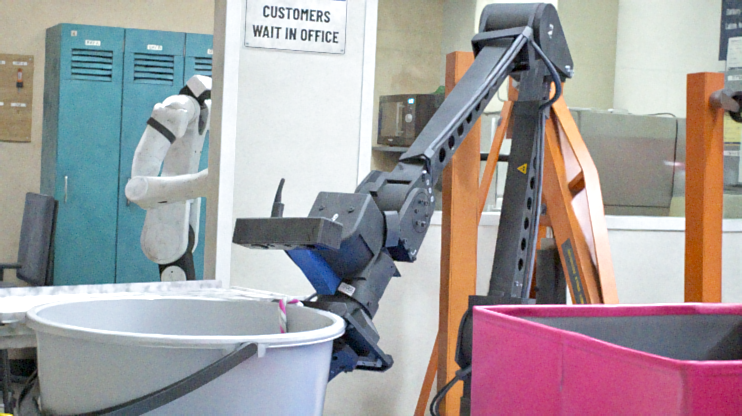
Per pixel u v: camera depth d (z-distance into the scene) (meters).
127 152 6.456
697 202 3.364
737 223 4.196
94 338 1.040
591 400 0.867
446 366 3.065
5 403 5.071
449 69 3.111
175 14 6.998
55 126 6.375
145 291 3.006
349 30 3.639
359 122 3.667
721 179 3.376
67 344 1.068
